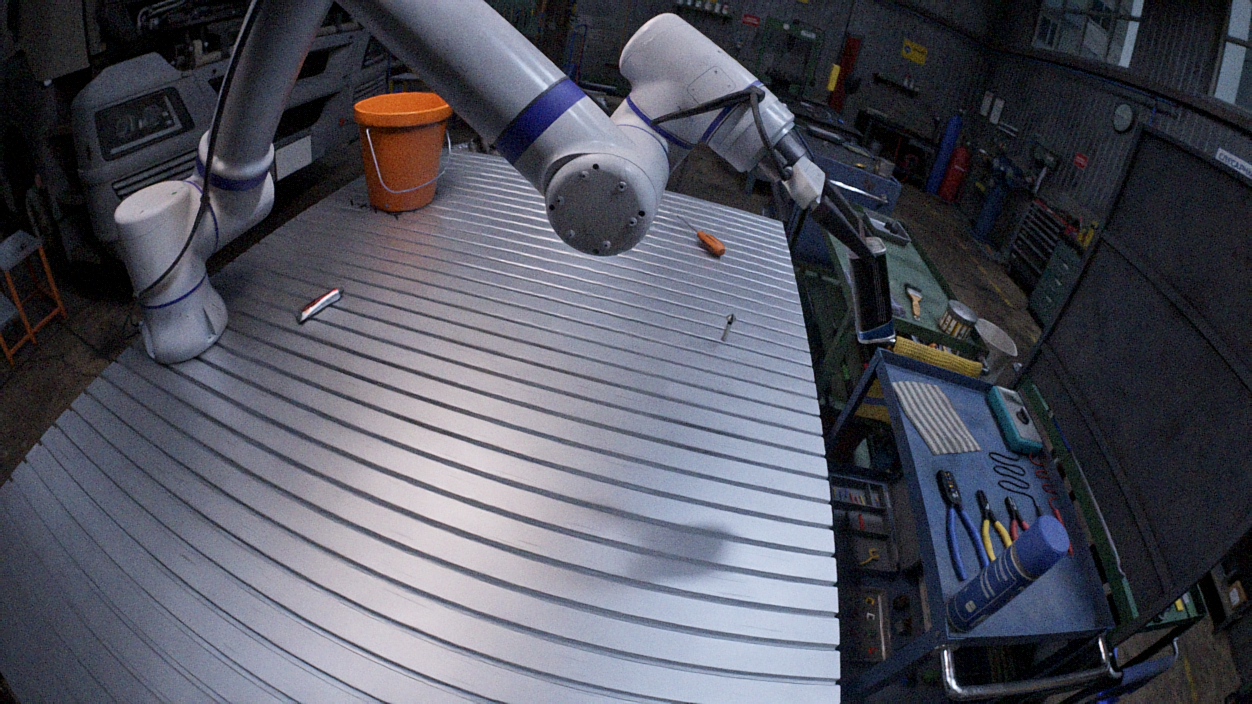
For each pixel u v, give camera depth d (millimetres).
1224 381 416
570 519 627
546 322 946
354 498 575
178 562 412
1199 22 1500
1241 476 333
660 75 502
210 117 1625
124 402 553
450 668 438
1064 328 951
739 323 1062
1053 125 4172
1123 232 746
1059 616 515
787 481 738
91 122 1035
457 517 594
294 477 571
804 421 853
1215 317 453
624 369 892
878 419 1223
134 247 523
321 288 903
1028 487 746
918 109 6501
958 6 5321
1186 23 1677
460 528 582
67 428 463
